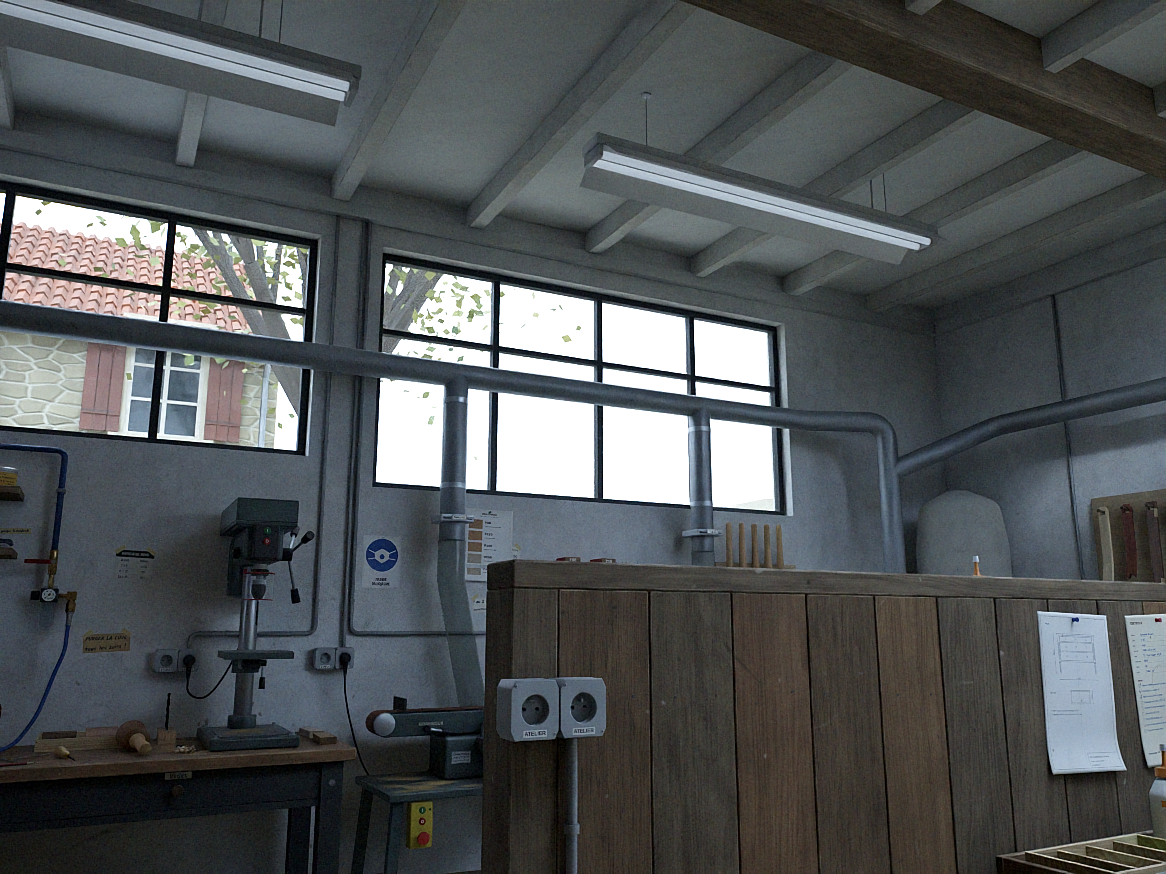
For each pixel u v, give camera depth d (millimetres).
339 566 3466
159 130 3363
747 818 1376
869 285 4888
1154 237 4165
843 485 4721
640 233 4243
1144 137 3036
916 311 5211
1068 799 1706
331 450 3529
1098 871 1414
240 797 2651
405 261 3874
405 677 3508
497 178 3669
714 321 4604
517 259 4060
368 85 3086
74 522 3085
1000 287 4879
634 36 2728
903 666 1574
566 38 2841
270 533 2921
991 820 1606
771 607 1466
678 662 1368
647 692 1335
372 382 3652
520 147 3475
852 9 2446
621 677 1320
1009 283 4831
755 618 1447
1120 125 2967
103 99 3166
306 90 2597
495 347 4000
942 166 3630
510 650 1253
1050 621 1768
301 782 2734
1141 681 1863
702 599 1407
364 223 3734
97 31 2353
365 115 3245
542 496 3979
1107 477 4259
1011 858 1521
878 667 1551
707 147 3386
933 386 5167
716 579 1426
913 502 4933
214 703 3186
